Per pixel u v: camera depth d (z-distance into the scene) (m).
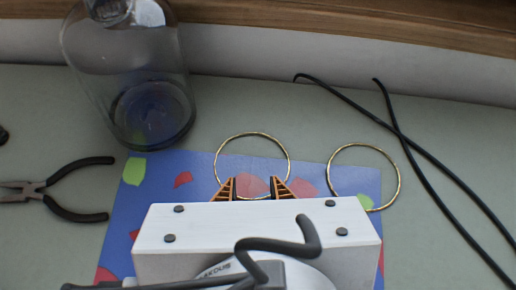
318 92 0.361
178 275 0.171
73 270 0.273
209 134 0.336
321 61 0.360
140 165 0.319
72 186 0.309
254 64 0.376
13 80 0.368
